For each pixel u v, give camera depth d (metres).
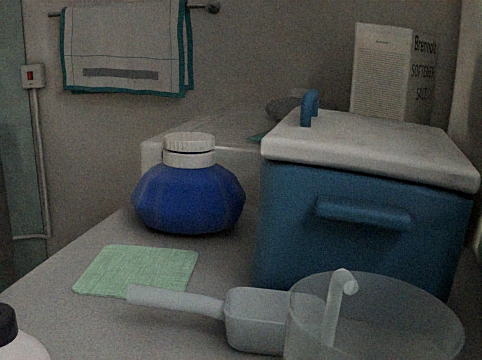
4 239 1.943
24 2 1.552
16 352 0.318
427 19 1.087
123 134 1.704
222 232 0.795
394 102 0.842
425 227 0.473
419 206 0.464
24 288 0.660
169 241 0.769
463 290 0.630
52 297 0.636
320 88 1.342
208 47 1.413
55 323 0.585
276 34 1.305
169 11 1.295
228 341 0.526
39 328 0.577
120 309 0.605
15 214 2.096
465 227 0.466
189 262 0.699
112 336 0.558
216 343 0.540
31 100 1.772
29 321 0.591
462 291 0.627
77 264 0.713
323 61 1.292
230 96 1.475
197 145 0.720
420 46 0.791
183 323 0.575
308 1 1.208
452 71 1.135
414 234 0.482
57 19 1.547
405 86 0.810
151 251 0.733
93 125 1.731
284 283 0.578
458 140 1.052
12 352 0.316
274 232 0.551
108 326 0.575
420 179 0.452
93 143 1.771
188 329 0.564
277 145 0.496
